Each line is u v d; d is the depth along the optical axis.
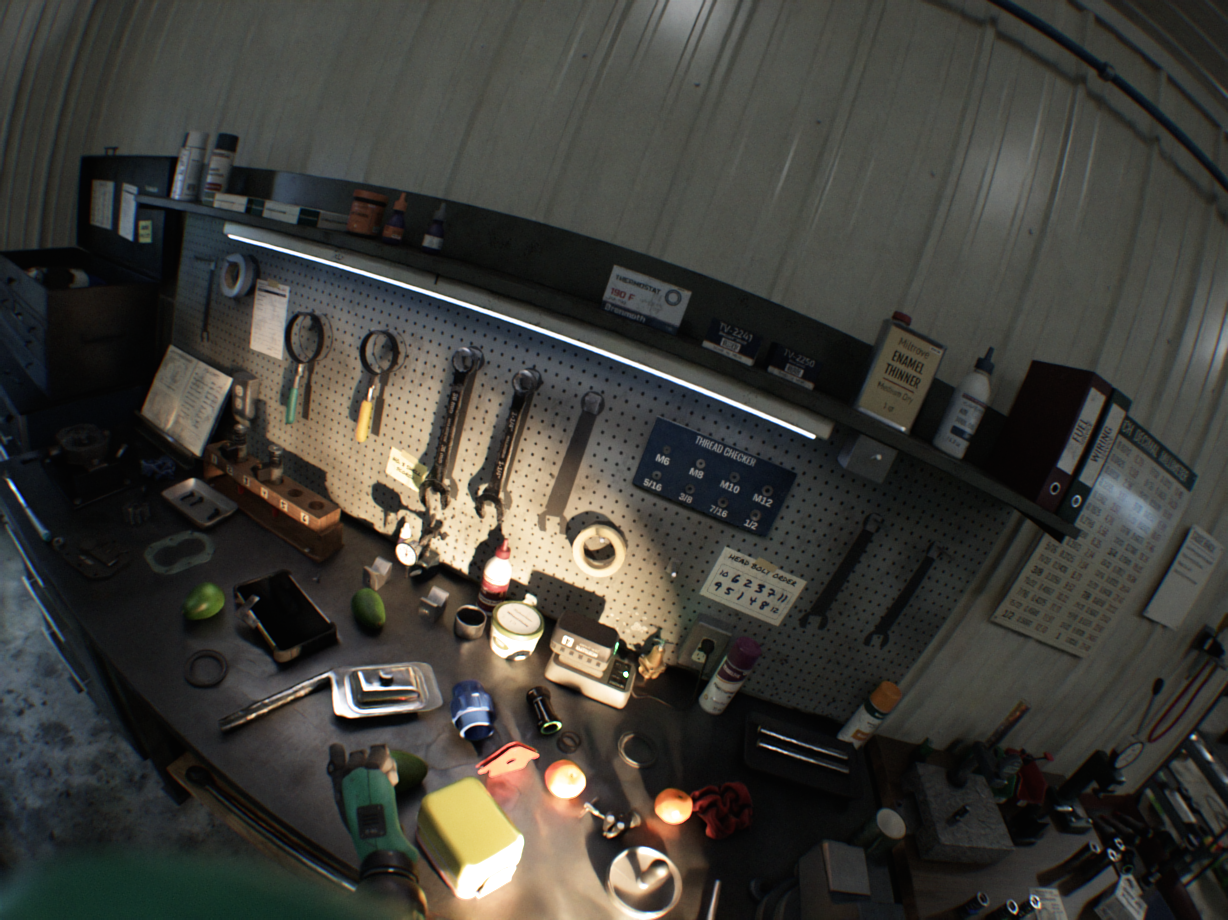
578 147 0.872
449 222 0.919
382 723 0.718
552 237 0.890
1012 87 0.624
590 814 0.698
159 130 1.044
